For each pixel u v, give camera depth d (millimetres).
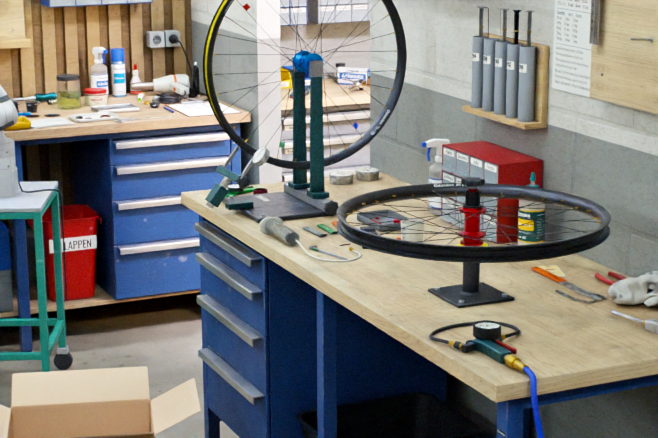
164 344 5867
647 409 3639
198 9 6326
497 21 4090
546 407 4073
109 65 6319
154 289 5911
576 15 3729
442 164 4175
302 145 4409
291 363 4219
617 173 3647
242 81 5939
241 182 4171
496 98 4016
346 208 3501
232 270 4354
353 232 3320
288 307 4174
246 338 4208
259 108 5817
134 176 5767
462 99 4316
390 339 4338
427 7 4451
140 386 4521
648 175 3532
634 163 3578
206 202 4438
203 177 5888
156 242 5868
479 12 4110
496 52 3989
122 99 6195
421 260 3793
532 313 3351
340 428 4302
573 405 3946
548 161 3928
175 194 5858
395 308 3394
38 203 5079
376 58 4810
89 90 6018
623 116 3598
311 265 3752
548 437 4081
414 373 4400
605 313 3348
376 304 3424
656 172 3502
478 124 4246
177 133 5815
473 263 3445
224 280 4326
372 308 3394
